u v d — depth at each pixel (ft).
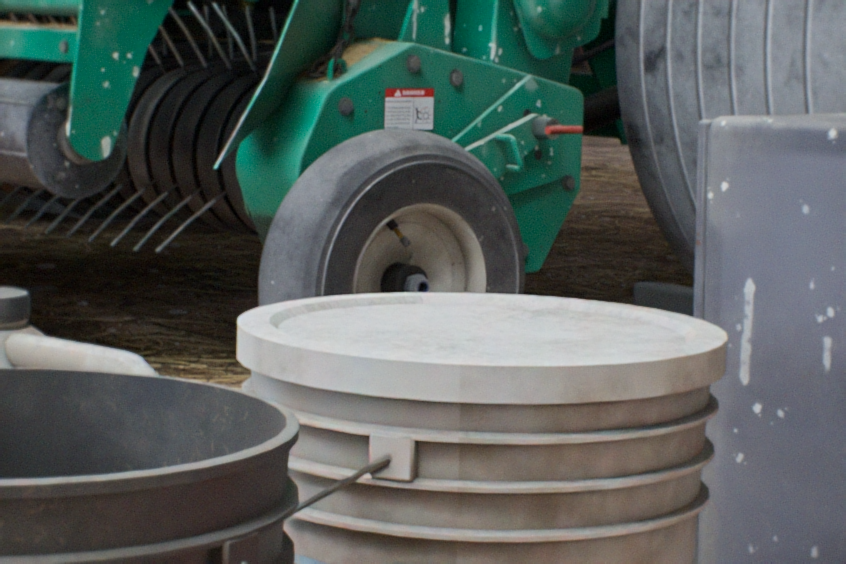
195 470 3.377
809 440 5.443
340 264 9.426
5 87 10.670
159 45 12.900
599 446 4.362
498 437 4.285
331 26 10.698
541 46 11.058
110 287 14.519
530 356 4.454
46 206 11.779
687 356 4.441
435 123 10.659
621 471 4.404
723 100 10.940
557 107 11.141
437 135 9.856
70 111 10.164
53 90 10.251
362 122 10.383
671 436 4.490
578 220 19.843
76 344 5.219
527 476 4.325
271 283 9.443
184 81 11.393
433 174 9.686
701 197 5.661
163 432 4.144
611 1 13.098
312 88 10.346
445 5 10.800
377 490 4.371
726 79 10.893
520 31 11.103
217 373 11.336
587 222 19.575
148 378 4.153
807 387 5.437
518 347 4.565
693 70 11.056
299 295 9.369
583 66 36.731
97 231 11.241
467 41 11.144
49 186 10.296
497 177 10.830
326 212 9.389
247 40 12.617
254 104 10.093
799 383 5.454
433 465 4.323
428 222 9.863
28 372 4.195
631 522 4.439
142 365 5.083
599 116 12.554
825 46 10.450
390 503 4.363
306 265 9.359
